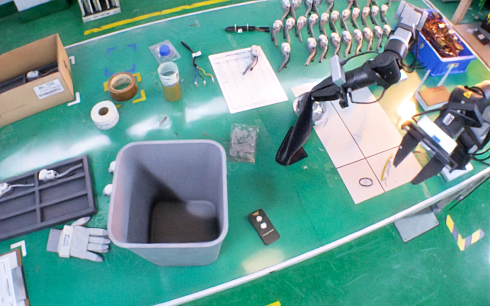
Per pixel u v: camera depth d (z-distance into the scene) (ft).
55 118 3.781
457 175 3.457
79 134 3.669
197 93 4.013
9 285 2.728
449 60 4.058
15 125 3.717
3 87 3.987
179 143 2.556
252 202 3.314
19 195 3.161
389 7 5.185
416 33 3.228
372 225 3.209
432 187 3.441
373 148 3.675
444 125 2.140
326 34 4.679
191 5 9.193
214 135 3.707
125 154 2.543
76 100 3.929
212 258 2.732
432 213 6.082
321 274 5.487
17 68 3.951
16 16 9.128
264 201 3.323
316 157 3.600
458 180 3.493
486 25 5.050
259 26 4.710
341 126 3.817
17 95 3.460
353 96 4.064
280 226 3.192
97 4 8.847
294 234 3.153
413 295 5.269
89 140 3.630
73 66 4.240
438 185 3.455
